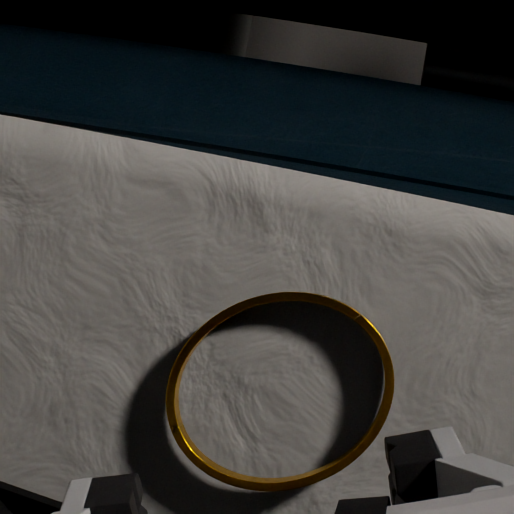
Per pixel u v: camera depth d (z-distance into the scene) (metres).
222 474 0.310
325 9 0.371
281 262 0.317
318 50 0.788
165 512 0.326
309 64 0.790
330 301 0.308
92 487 0.210
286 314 0.318
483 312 0.311
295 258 0.317
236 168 0.318
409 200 0.312
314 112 0.361
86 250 0.324
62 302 0.326
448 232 0.311
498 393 0.312
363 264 0.314
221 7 0.380
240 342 0.320
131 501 0.204
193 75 0.373
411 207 0.312
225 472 0.313
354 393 0.317
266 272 0.318
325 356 0.317
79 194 0.324
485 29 0.363
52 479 0.329
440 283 0.312
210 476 0.323
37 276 0.326
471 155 0.350
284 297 0.309
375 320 0.315
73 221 0.324
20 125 0.326
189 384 0.322
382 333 0.315
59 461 0.329
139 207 0.322
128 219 0.322
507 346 0.311
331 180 0.314
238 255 0.319
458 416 0.314
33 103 0.359
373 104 0.366
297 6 0.373
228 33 0.706
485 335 0.312
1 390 0.329
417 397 0.315
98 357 0.325
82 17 0.807
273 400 0.320
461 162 0.347
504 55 0.370
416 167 0.345
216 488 0.323
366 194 0.313
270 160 0.340
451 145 0.353
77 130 0.324
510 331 0.311
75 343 0.326
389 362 0.306
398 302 0.314
